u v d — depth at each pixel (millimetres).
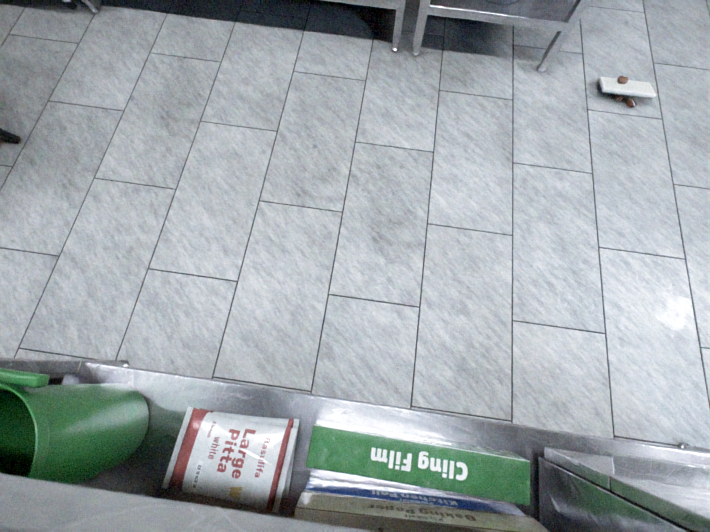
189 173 1155
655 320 1038
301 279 1050
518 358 993
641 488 486
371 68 1318
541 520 698
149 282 1035
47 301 1009
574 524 601
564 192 1169
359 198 1142
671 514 435
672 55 1379
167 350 975
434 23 1400
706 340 1023
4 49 1301
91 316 999
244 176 1156
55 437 511
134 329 991
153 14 1376
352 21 1392
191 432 678
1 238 1066
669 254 1107
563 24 1148
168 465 730
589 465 598
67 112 1219
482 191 1162
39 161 1154
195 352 975
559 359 995
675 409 960
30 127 1195
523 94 1297
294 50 1336
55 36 1327
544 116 1267
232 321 1005
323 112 1247
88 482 716
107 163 1159
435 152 1206
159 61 1302
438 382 967
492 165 1195
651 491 477
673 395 972
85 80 1265
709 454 764
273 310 1018
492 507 684
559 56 1361
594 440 766
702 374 992
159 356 969
